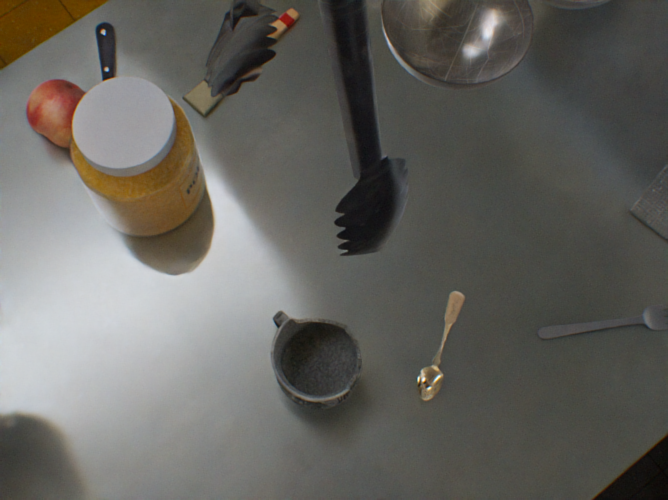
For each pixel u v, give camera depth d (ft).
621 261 4.270
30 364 4.099
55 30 7.996
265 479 3.956
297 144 4.436
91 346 4.127
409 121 4.478
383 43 4.608
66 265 4.241
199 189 4.253
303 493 3.940
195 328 4.156
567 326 4.155
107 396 4.059
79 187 4.360
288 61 4.573
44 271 4.232
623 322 4.161
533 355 4.131
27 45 7.949
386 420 4.038
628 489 6.842
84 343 4.131
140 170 3.763
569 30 4.643
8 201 4.335
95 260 4.250
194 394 4.066
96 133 3.757
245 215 4.323
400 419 4.040
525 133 4.464
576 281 4.238
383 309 4.191
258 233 4.296
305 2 4.678
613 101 4.523
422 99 4.515
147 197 3.893
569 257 4.273
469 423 4.037
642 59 4.597
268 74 4.550
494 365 4.116
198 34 4.616
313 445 4.003
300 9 4.665
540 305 4.202
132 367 4.100
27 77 4.537
